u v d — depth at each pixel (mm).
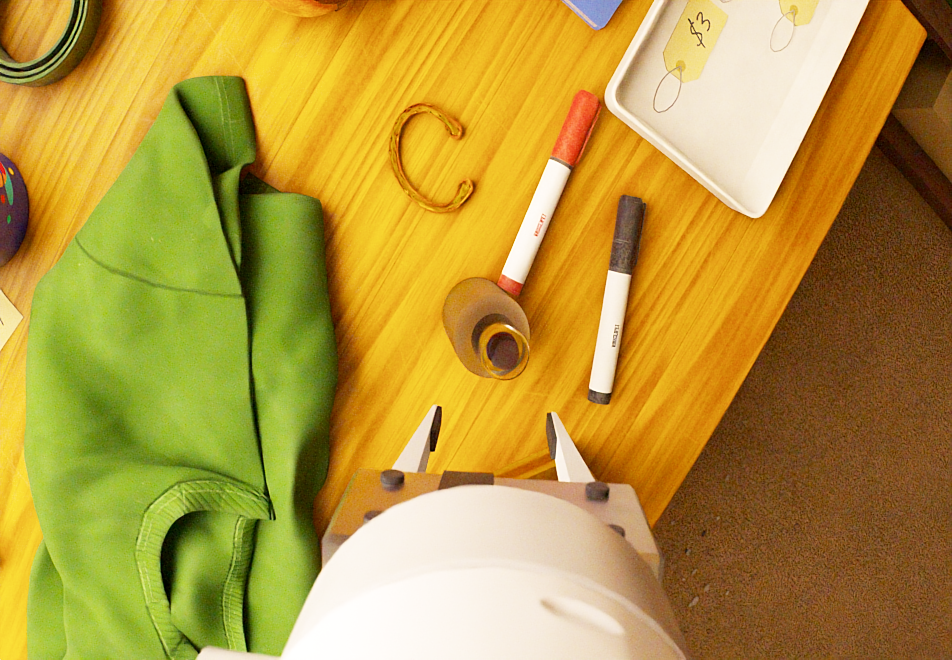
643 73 521
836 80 546
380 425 541
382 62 500
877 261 1415
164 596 485
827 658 1565
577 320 548
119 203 437
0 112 465
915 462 1511
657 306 555
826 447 1466
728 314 564
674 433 574
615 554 121
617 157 533
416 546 113
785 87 537
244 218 477
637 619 103
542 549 110
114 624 471
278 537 501
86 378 454
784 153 523
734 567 1480
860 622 1562
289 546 493
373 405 537
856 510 1505
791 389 1430
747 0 522
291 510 487
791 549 1494
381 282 524
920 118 1208
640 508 174
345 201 512
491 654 83
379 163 511
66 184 481
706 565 1468
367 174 511
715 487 1441
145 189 439
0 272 483
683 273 554
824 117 550
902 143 1285
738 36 526
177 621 486
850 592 1542
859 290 1419
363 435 540
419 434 266
